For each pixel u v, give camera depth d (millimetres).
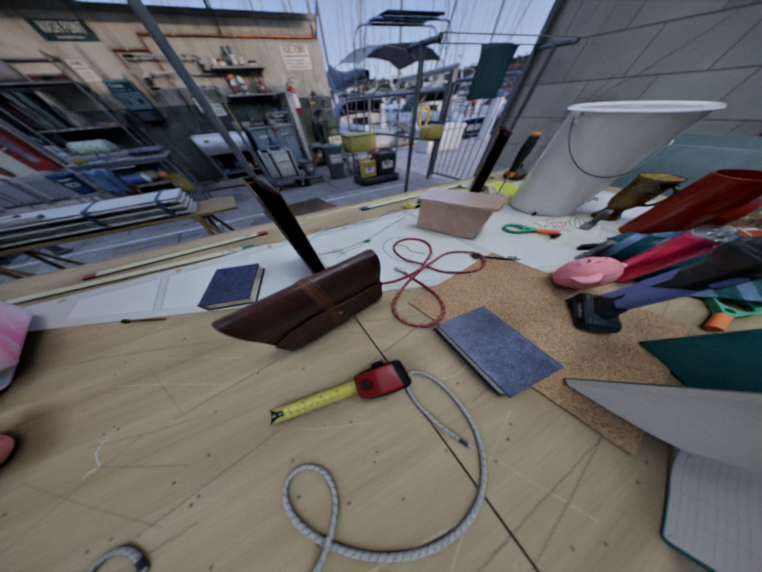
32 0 1944
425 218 495
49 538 172
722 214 359
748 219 376
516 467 188
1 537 174
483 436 207
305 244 317
